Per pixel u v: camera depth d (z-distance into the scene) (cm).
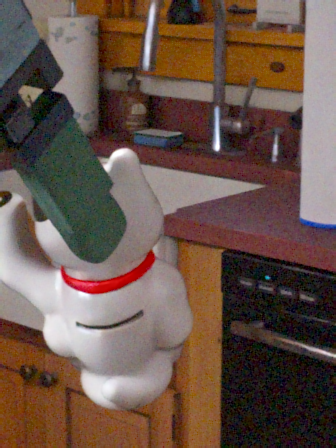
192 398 239.3
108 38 318.4
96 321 59.1
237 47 291.9
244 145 295.2
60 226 53.7
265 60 287.2
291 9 280.8
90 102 310.8
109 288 58.9
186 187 290.3
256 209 235.2
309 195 221.7
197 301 234.3
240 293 223.4
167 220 230.4
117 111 320.4
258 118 291.2
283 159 282.5
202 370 236.4
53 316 61.2
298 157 276.9
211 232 223.9
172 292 60.2
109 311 59.0
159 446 244.6
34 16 337.7
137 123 306.3
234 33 287.6
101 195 54.1
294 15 280.5
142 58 274.2
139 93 306.2
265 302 220.0
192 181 288.9
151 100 312.1
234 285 224.0
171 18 300.2
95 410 255.5
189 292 235.4
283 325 218.7
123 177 56.8
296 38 276.5
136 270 59.3
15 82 49.5
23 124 49.6
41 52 50.2
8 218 59.9
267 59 286.8
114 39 317.1
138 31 306.8
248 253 223.4
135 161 56.7
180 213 231.8
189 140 306.2
